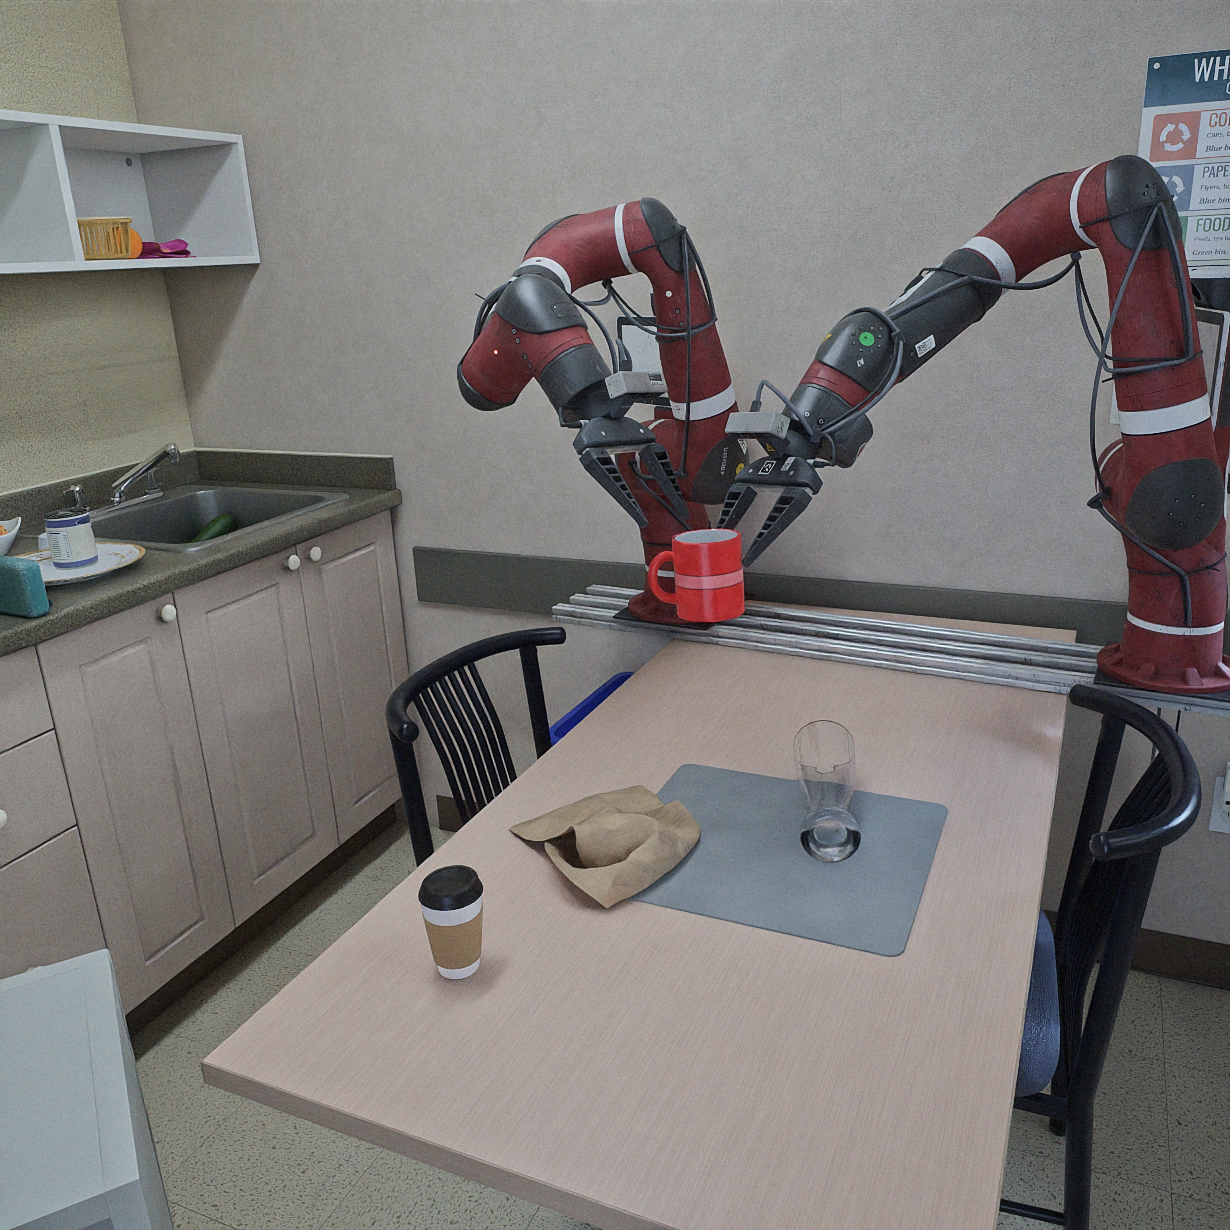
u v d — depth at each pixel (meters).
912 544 2.091
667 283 1.616
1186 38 1.665
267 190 2.443
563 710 2.562
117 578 1.908
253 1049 1.020
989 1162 0.857
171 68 2.446
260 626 2.201
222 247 2.519
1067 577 1.991
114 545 2.058
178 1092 1.972
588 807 1.382
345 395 2.534
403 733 1.558
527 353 1.287
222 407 2.701
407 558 2.611
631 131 2.062
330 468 2.596
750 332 2.090
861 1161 0.864
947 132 1.841
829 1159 0.867
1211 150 1.694
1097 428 1.891
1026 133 1.794
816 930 1.153
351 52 2.250
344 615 2.449
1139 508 1.431
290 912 2.507
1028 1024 1.395
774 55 1.915
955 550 2.060
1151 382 1.354
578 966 1.117
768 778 1.487
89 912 1.875
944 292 1.404
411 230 2.324
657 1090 0.947
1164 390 1.350
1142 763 2.042
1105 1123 1.805
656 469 1.308
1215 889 2.061
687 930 1.168
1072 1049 1.447
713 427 1.732
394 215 2.330
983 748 1.549
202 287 2.607
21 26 2.246
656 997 1.065
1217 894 2.062
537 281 1.289
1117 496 1.483
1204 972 2.117
